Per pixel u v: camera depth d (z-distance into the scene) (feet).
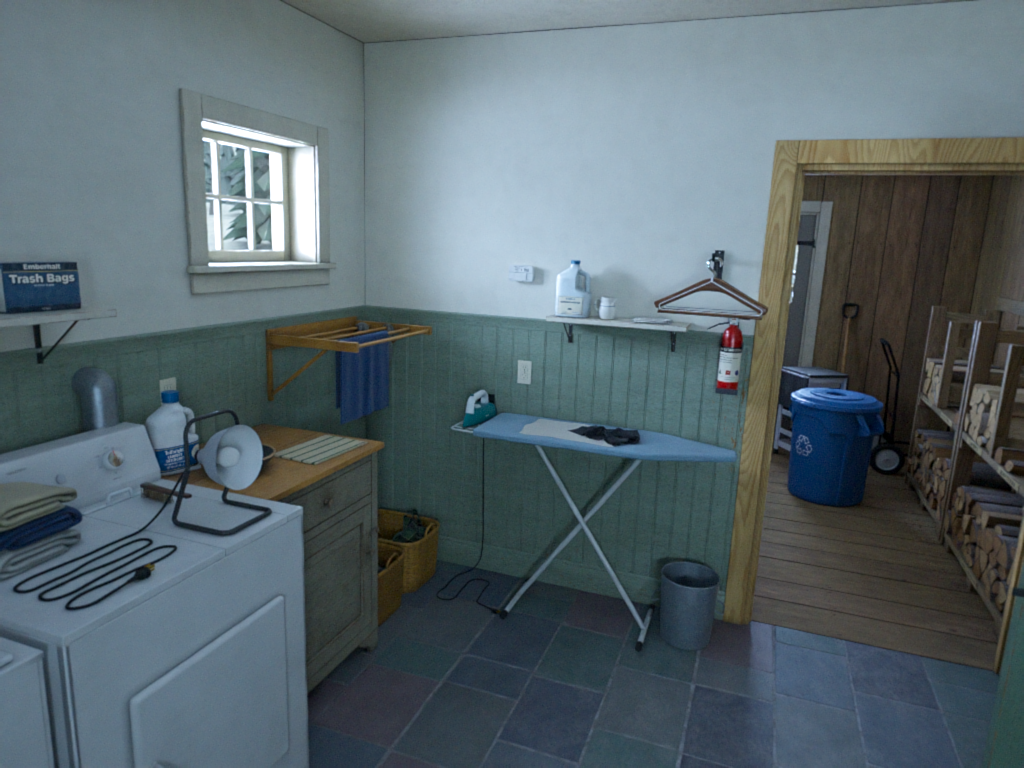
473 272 11.030
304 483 7.456
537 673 9.094
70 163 6.667
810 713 8.518
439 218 11.072
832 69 8.801
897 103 8.624
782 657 9.676
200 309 8.398
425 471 12.002
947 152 8.476
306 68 9.755
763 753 7.805
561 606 10.808
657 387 10.313
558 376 10.831
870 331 19.458
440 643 9.694
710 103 9.371
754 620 10.618
